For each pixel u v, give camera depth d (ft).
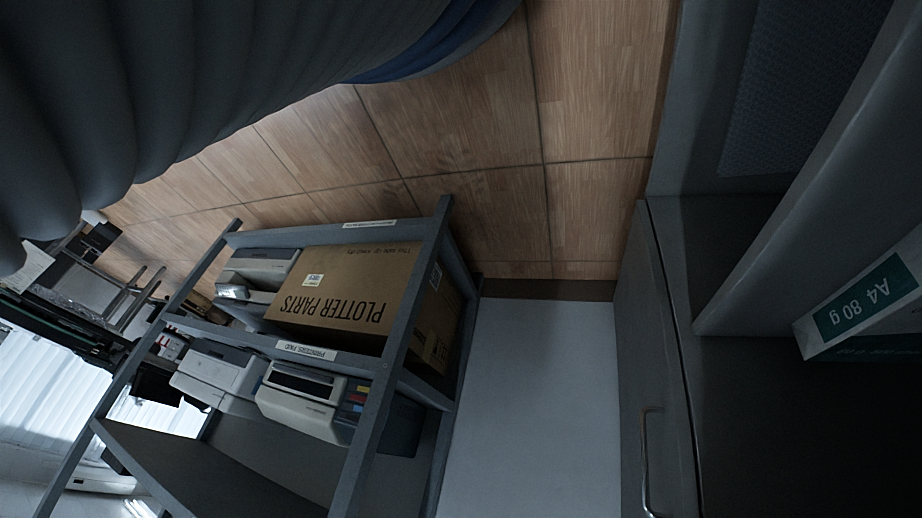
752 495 0.859
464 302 3.696
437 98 1.999
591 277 3.337
